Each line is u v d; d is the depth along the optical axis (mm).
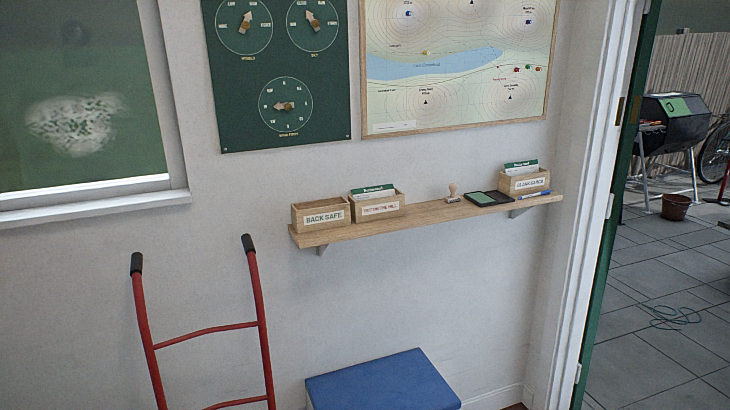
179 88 1265
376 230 1468
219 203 1412
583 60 1609
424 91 1516
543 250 1970
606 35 1520
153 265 1405
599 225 1801
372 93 1455
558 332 1953
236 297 1540
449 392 1666
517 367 2185
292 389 1753
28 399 1407
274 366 1688
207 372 1597
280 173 1449
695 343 2637
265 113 1358
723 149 5464
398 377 1740
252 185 1430
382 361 1822
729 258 3524
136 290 1265
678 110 4149
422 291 1818
